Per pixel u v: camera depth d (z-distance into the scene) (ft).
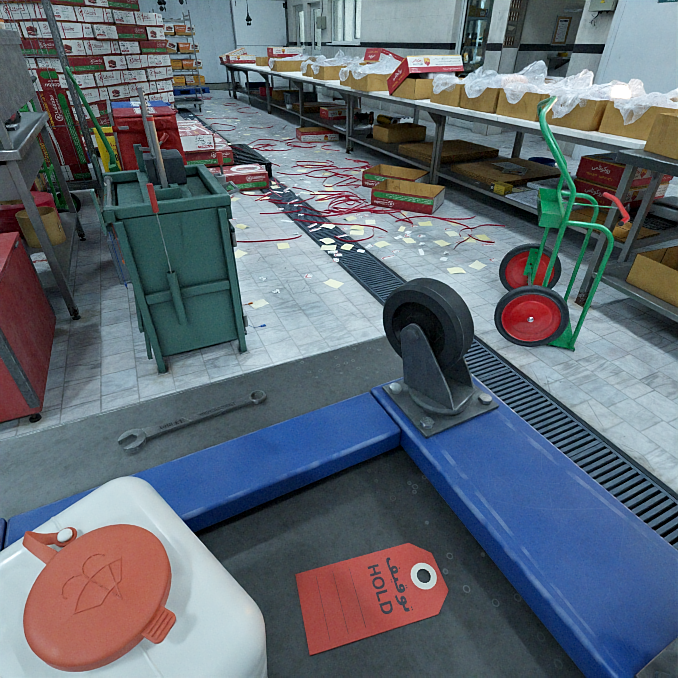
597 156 10.829
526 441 1.411
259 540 1.258
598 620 0.973
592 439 5.462
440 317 1.347
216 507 1.227
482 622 1.085
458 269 9.452
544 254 7.905
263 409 1.706
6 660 0.540
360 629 1.066
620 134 7.854
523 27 21.638
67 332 7.316
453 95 11.237
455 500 1.274
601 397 6.085
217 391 1.792
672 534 4.387
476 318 7.809
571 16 22.403
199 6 40.757
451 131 24.485
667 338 7.330
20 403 5.278
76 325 7.498
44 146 11.875
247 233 11.170
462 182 12.900
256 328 7.471
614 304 8.277
